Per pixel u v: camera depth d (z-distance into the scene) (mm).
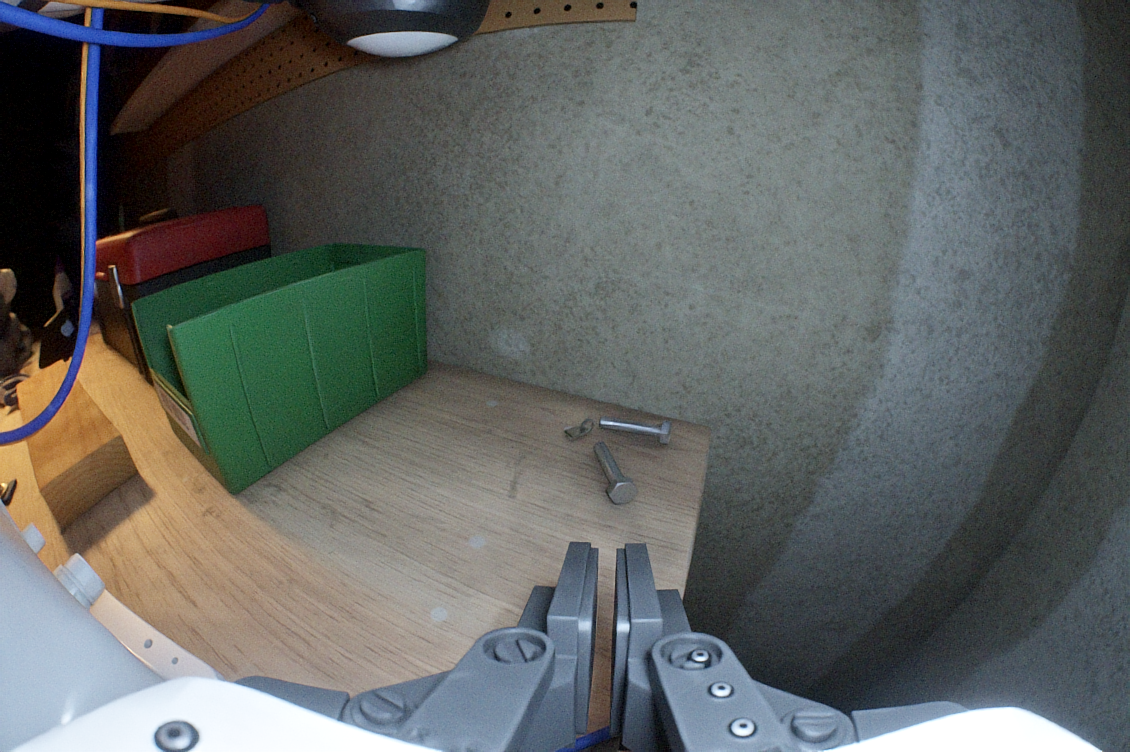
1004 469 250
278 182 425
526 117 300
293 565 182
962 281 222
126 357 367
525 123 302
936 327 245
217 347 188
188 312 259
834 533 348
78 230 851
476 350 412
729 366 327
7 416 194
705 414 352
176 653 105
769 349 309
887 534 325
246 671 120
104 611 101
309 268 378
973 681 227
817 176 243
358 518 224
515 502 253
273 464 245
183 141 447
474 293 386
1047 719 101
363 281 291
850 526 339
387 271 313
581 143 295
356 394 316
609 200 308
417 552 208
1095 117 94
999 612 240
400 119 336
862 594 362
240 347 204
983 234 200
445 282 393
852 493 326
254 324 211
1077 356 181
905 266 240
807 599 392
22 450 168
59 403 83
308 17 288
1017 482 246
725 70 233
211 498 209
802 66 211
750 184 265
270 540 193
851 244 252
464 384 389
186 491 208
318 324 262
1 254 753
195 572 157
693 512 253
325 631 153
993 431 246
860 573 353
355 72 327
